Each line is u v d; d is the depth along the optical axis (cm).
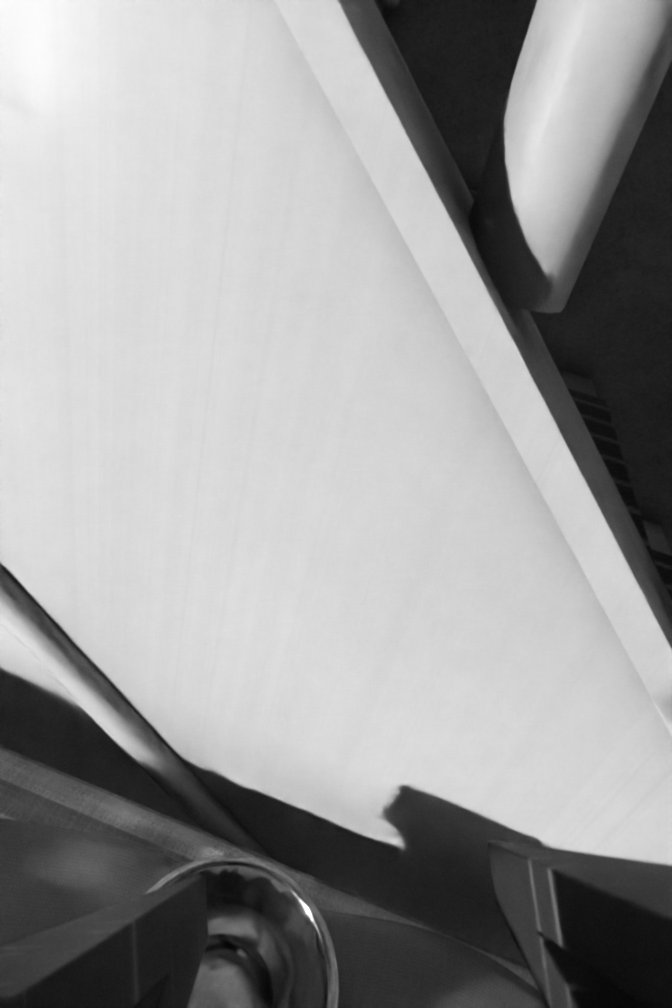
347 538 19.7
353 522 19.3
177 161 15.2
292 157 14.4
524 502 17.3
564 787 22.8
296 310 16.3
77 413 20.1
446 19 81.1
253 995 19.7
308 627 22.2
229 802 29.7
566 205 13.8
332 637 22.1
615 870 7.7
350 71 12.3
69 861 23.6
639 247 88.1
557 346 98.1
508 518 17.7
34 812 25.0
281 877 20.3
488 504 17.7
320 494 19.1
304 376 17.2
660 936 5.8
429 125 16.3
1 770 26.1
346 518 19.3
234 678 24.8
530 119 13.4
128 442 20.1
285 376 17.4
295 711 24.8
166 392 18.7
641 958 6.2
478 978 23.4
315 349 16.7
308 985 18.9
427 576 19.6
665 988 5.8
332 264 15.4
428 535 18.8
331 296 15.9
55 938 7.5
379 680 22.6
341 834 28.5
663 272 88.9
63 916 22.2
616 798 22.3
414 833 26.9
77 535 23.1
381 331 16.0
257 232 15.5
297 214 15.1
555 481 15.5
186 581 22.7
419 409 16.8
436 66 83.9
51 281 17.9
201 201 15.5
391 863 28.6
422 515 18.5
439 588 19.7
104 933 7.5
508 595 19.1
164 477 20.5
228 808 30.0
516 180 14.0
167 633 24.5
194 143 14.9
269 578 21.5
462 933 30.0
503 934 29.0
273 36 13.3
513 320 15.5
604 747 21.2
